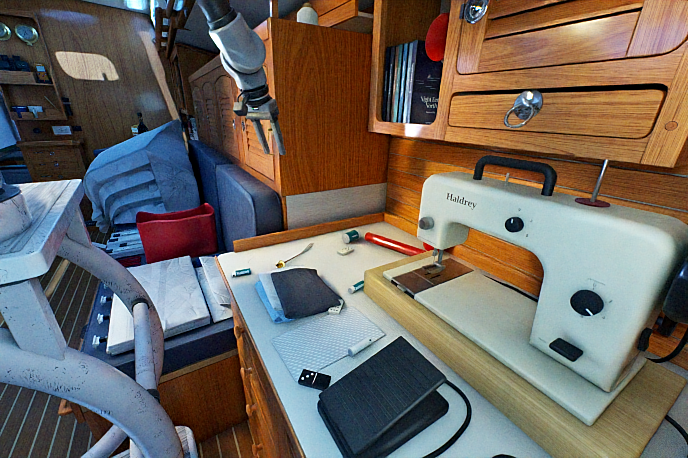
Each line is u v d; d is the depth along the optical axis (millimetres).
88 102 2643
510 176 722
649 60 338
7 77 2283
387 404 367
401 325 582
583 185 594
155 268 1242
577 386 372
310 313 603
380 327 576
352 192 1049
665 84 331
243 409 1122
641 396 374
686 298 276
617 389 370
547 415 354
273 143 896
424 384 378
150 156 1706
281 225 951
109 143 2813
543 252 390
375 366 415
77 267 2200
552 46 415
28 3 2282
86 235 580
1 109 2337
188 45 2260
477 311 508
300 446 370
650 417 348
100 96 2671
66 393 335
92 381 350
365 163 1036
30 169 2467
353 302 649
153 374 487
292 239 945
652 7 329
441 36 619
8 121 2413
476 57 511
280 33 760
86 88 2606
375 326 573
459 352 456
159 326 717
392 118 770
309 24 789
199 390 992
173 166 1783
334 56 853
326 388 439
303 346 523
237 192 1034
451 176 514
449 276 614
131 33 2639
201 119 2187
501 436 386
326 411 384
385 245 889
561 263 374
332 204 1021
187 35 2012
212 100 1624
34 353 313
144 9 2504
